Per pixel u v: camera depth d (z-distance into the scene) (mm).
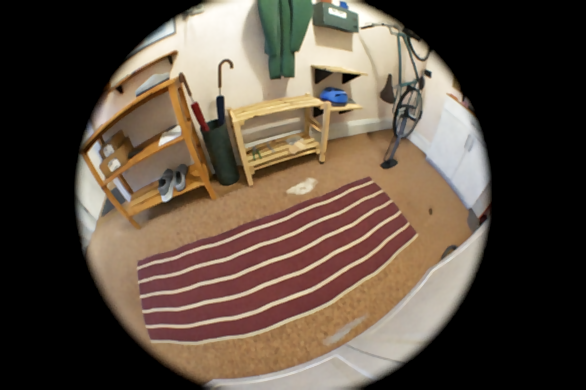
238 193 1155
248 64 818
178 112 620
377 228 921
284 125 1289
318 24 642
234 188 1188
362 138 1609
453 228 817
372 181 1182
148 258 800
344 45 867
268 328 599
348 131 1586
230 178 1165
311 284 744
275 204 1082
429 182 1169
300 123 1333
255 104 981
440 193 1072
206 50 624
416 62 929
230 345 524
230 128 1117
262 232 949
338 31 749
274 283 756
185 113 831
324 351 498
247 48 724
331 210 1029
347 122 1510
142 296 609
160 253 836
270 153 1155
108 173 582
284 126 1296
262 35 678
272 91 1035
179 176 1040
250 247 889
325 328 587
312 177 1230
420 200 1040
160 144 710
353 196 1094
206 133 865
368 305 634
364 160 1357
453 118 774
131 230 937
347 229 935
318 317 630
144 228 959
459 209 923
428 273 608
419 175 1231
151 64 462
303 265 813
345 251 847
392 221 942
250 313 650
